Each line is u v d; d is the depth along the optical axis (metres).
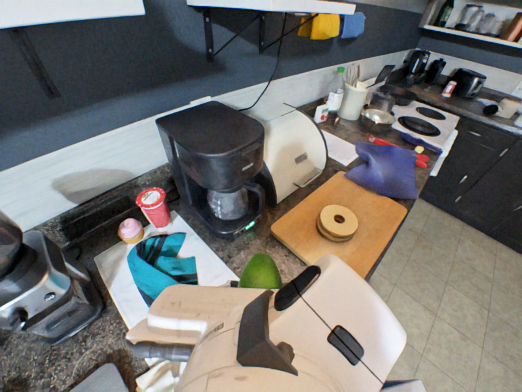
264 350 0.075
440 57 1.734
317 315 0.094
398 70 1.722
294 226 0.572
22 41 0.200
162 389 0.319
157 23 0.416
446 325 1.217
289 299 0.104
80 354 0.355
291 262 0.518
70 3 0.163
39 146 0.384
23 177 0.388
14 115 0.333
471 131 1.418
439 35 1.664
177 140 0.388
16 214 0.410
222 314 0.162
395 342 0.100
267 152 0.582
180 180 0.515
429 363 1.076
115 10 0.188
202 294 0.197
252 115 0.672
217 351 0.090
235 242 0.550
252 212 0.569
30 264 0.302
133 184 0.577
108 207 0.548
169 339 0.145
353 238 0.552
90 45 0.359
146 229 0.561
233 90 0.666
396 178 0.768
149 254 0.500
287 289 0.115
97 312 0.395
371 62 1.288
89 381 0.317
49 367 0.335
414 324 1.223
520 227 1.472
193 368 0.086
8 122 0.331
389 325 0.101
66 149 0.419
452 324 1.221
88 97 0.403
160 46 0.447
